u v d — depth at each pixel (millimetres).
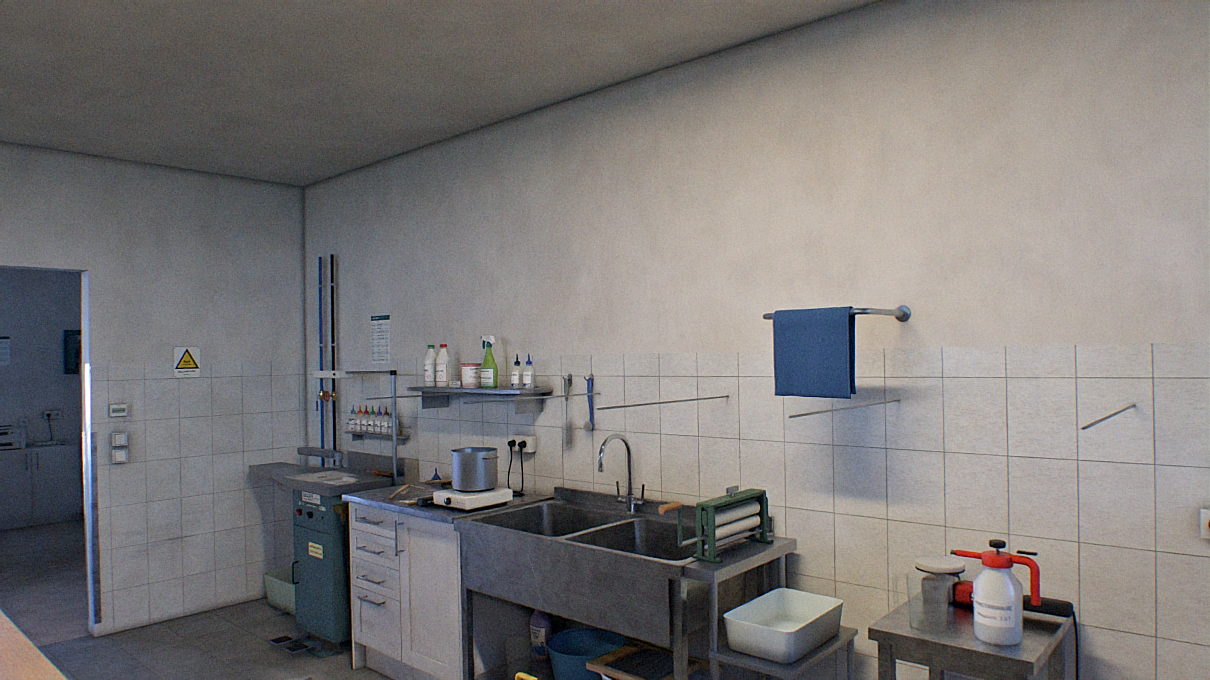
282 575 5154
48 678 1712
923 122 2618
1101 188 2269
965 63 2525
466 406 4253
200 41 2923
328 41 2967
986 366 2488
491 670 3430
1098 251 2276
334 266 5185
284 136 4218
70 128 3941
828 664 2851
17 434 7378
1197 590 2111
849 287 2798
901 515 2673
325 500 4171
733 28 2931
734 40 3046
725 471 3150
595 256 3618
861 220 2767
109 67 3144
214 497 4957
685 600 2576
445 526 3429
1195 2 2106
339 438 5148
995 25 2461
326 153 4592
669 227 3334
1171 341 2155
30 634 4451
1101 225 2270
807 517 2909
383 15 2754
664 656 3117
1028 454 2405
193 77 3294
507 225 4026
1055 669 2270
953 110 2552
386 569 3743
